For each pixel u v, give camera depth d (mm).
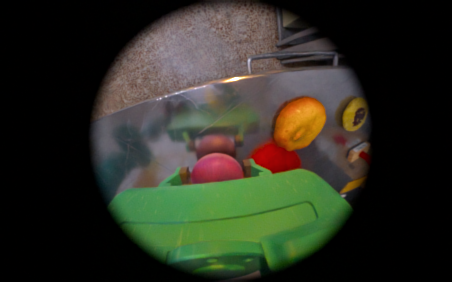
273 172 216
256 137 169
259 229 63
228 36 718
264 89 134
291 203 75
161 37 655
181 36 676
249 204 79
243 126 157
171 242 57
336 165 245
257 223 67
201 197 87
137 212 72
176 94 124
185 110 135
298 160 209
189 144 160
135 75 750
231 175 139
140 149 153
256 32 720
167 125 141
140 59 701
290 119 146
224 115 145
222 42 735
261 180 101
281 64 858
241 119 151
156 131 143
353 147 221
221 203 81
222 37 717
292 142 167
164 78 804
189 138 155
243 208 76
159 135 146
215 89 127
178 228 65
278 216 70
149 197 86
